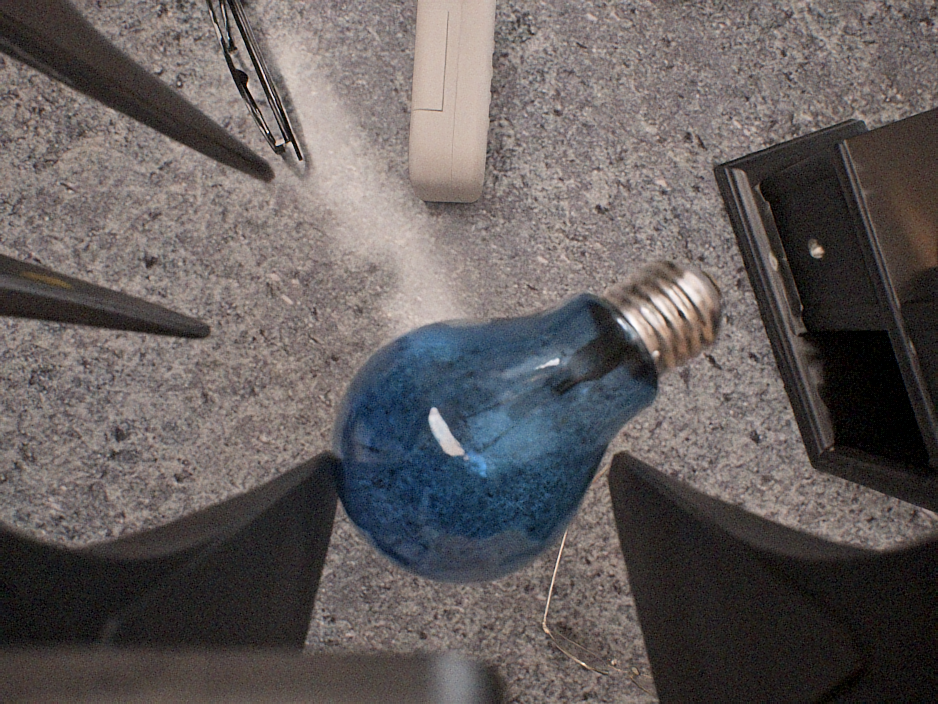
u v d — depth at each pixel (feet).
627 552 0.462
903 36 1.509
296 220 1.500
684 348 0.473
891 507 1.538
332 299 1.506
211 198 1.496
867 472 1.318
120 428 1.507
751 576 0.269
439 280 1.509
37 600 0.180
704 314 0.468
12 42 0.366
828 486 1.535
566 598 1.533
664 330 0.466
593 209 1.509
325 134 1.496
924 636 0.175
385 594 1.527
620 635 1.537
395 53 1.493
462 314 1.511
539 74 1.499
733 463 1.530
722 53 1.504
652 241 1.513
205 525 0.310
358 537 1.522
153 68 1.486
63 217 1.492
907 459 1.251
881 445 1.363
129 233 1.495
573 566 1.531
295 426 1.513
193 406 1.508
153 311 0.427
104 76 0.353
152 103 0.375
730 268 1.517
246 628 0.326
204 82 1.489
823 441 1.473
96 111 1.487
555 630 1.535
